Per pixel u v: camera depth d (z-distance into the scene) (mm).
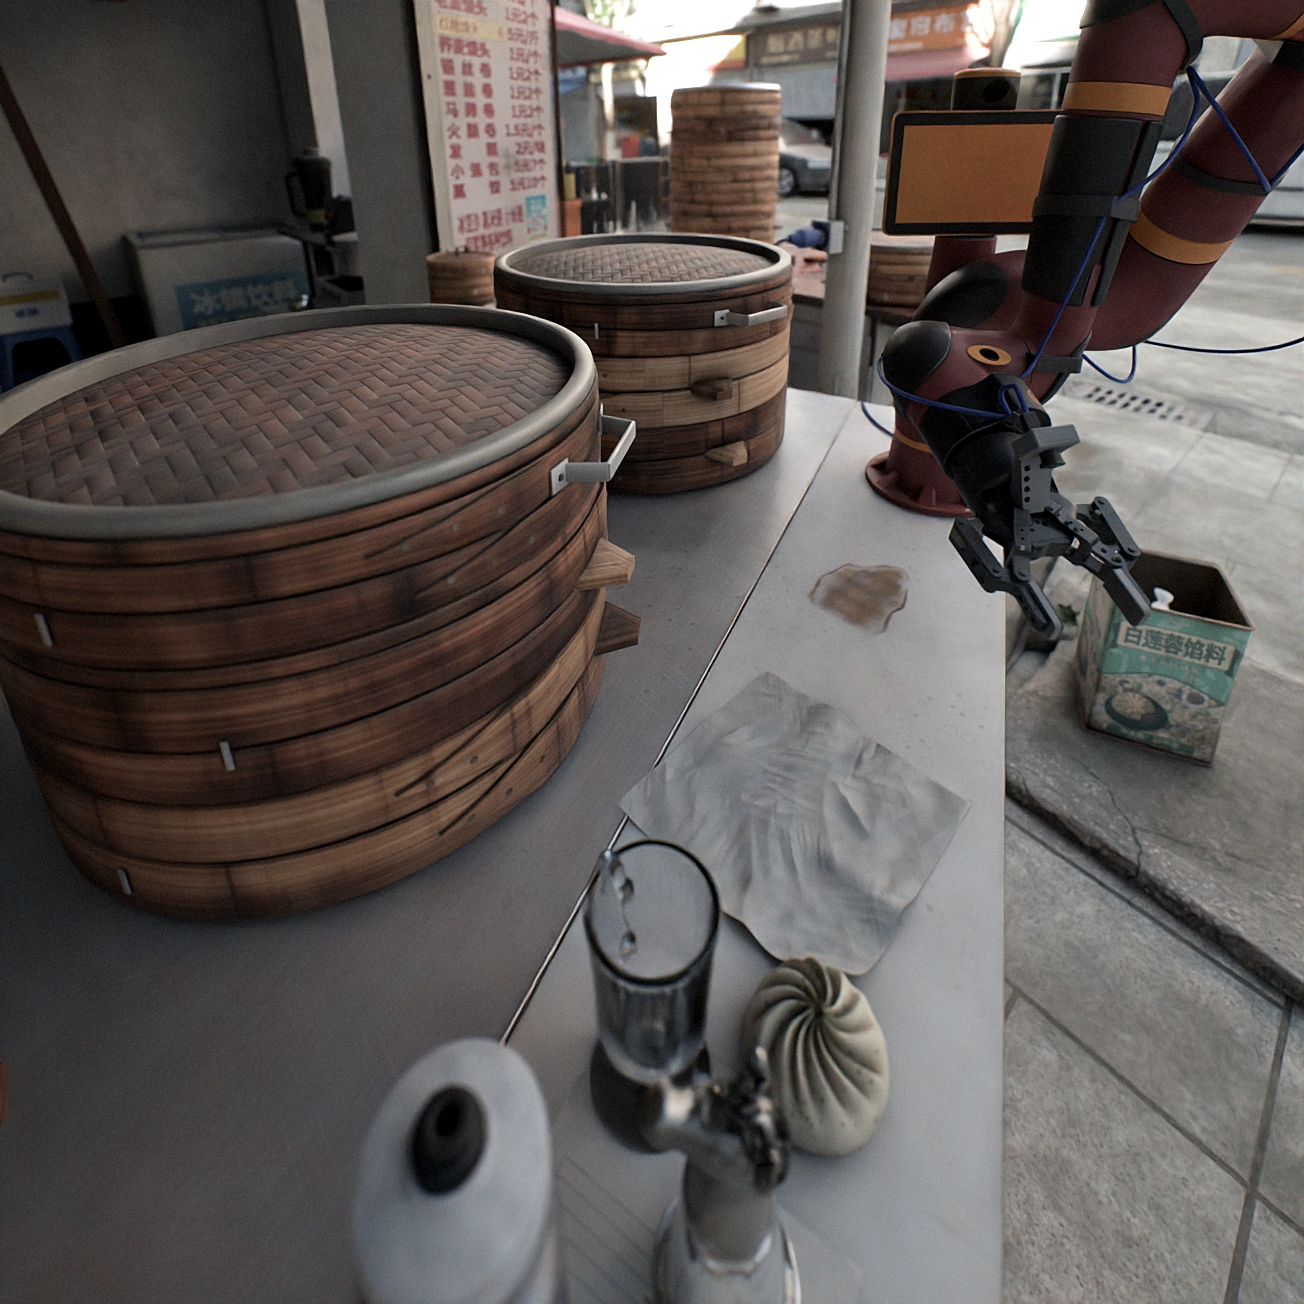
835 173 1854
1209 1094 978
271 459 482
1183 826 1303
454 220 2252
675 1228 325
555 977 464
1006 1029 1050
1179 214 774
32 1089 411
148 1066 421
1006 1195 888
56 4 3344
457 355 682
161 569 400
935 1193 369
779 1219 359
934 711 671
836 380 2017
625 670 724
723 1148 290
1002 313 868
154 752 445
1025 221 941
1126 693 1452
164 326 3479
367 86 2125
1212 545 2242
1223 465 2762
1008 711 1564
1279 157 695
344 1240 354
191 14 3697
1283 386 3572
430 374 624
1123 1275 825
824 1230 357
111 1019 443
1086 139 663
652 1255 349
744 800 583
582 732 650
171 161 3783
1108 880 1255
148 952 479
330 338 738
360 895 514
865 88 1774
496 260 1155
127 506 439
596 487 643
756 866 531
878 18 1724
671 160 3234
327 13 2114
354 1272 344
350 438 510
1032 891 1239
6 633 440
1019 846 1316
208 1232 357
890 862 533
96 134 3549
